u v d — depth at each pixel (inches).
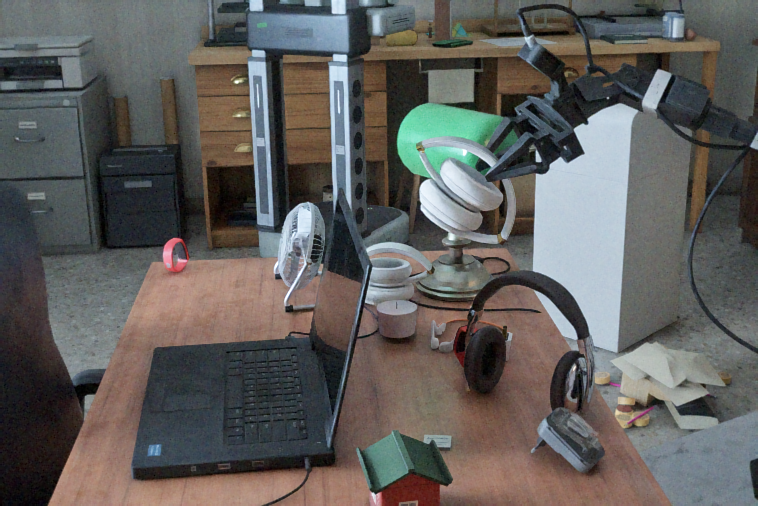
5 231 59.88
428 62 198.96
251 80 150.16
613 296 133.78
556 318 141.38
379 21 142.43
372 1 147.22
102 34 192.58
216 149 175.11
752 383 126.23
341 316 52.86
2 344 58.84
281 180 156.00
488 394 58.06
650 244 135.78
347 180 147.21
